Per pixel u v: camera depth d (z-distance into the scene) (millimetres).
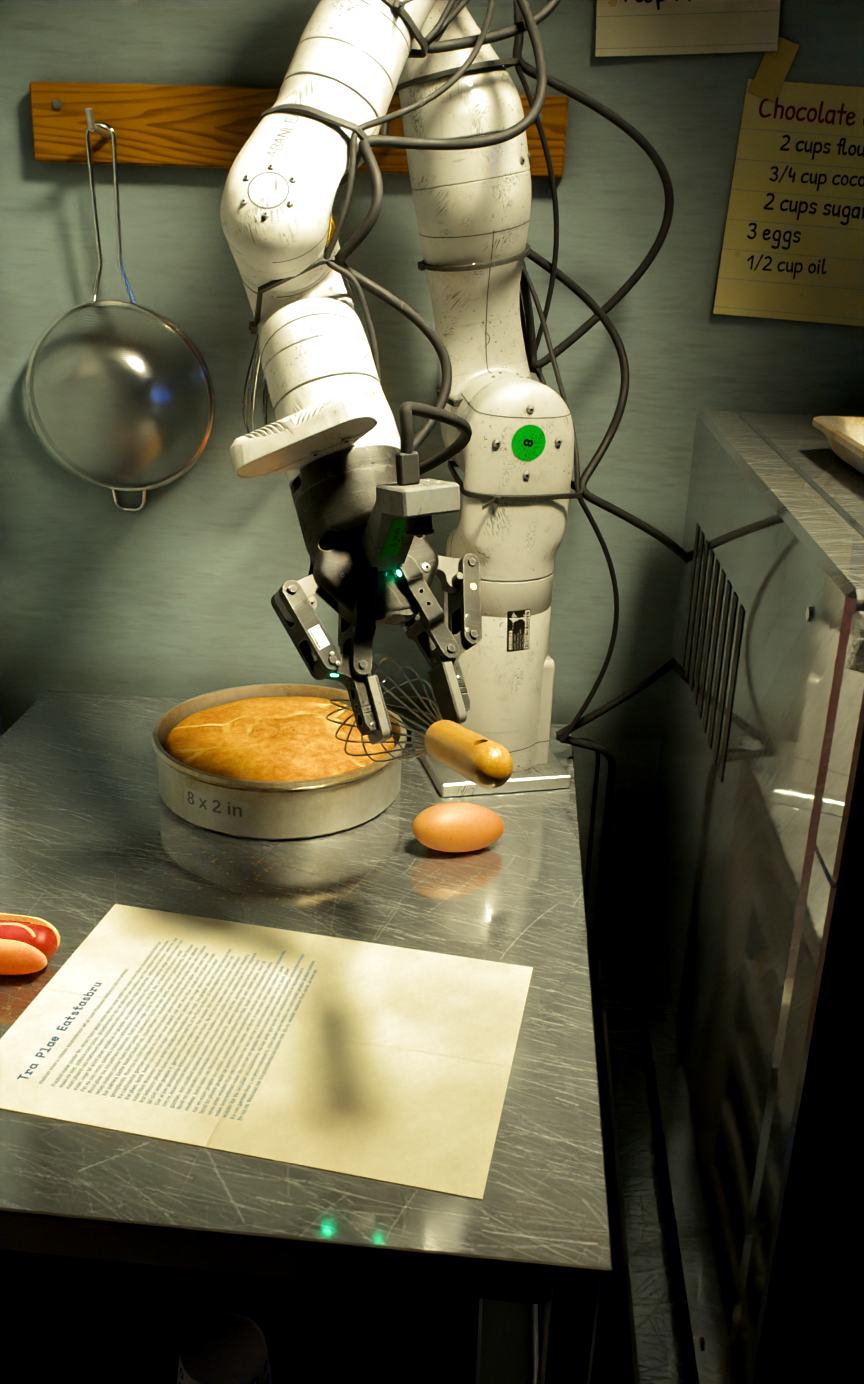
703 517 980
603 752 1126
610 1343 1403
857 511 700
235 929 849
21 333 1172
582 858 1301
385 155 1074
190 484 1206
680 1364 829
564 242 1100
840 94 1040
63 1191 622
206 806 971
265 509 1207
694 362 1124
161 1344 808
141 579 1243
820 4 1021
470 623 768
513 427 965
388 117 791
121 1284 969
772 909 658
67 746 1126
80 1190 623
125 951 820
